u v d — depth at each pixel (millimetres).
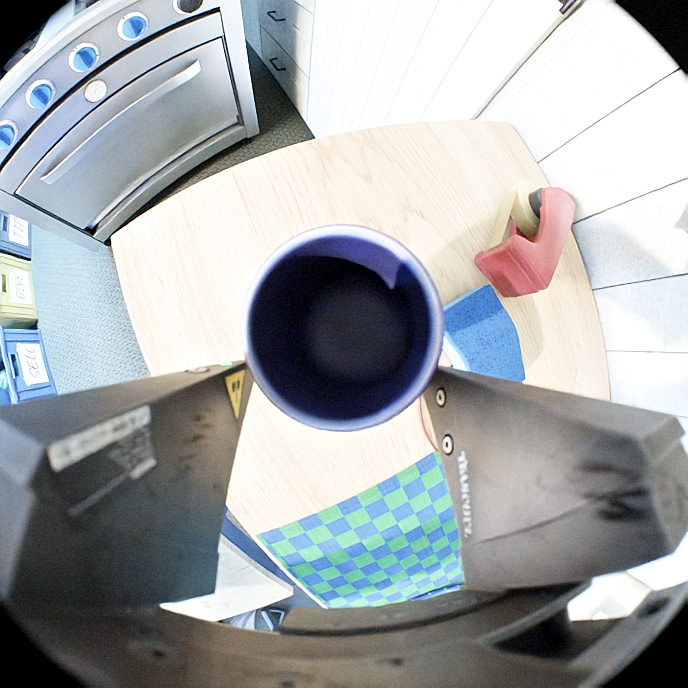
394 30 254
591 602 188
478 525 52
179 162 693
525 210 187
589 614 163
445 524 214
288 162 192
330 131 753
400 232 207
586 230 232
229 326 186
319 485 196
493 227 223
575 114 147
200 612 215
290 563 189
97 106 275
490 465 53
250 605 229
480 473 57
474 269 218
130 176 570
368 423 82
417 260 76
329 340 143
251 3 481
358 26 301
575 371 245
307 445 194
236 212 186
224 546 229
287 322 123
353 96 515
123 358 820
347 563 198
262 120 903
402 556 207
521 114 217
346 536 198
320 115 740
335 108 628
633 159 114
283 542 189
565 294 242
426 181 212
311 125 857
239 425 84
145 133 472
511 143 235
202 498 50
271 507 189
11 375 479
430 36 218
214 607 220
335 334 143
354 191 201
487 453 56
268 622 747
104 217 646
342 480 199
